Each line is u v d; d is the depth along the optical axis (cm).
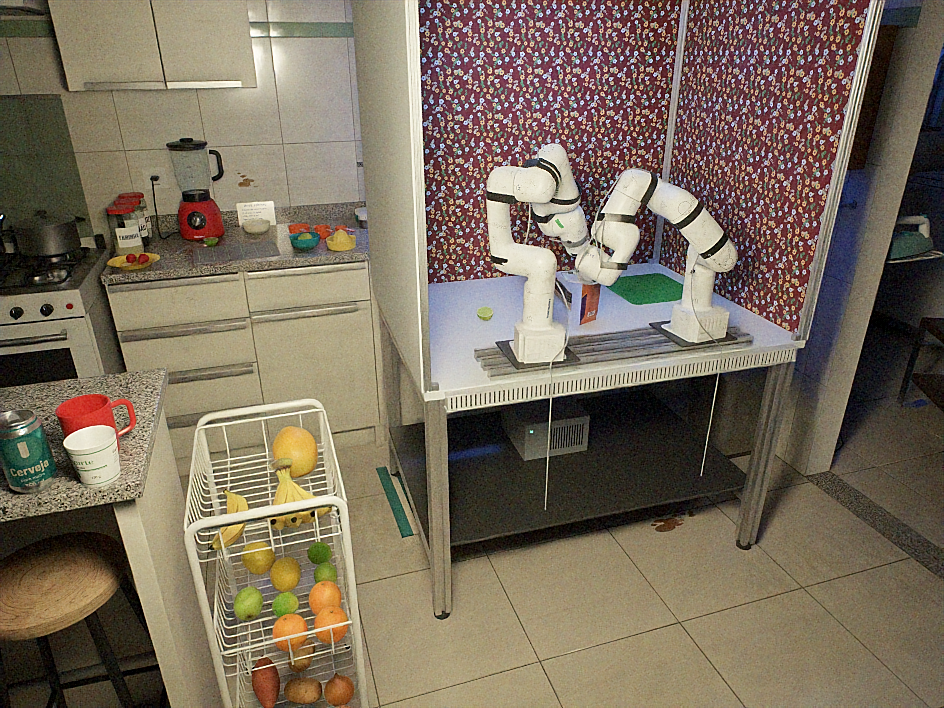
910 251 238.5
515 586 209.9
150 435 117.7
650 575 213.9
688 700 172.6
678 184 243.4
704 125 224.6
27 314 216.2
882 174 214.2
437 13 205.4
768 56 192.4
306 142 278.1
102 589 121.6
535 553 223.7
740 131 207.8
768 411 202.4
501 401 167.1
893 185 217.4
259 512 116.3
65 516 145.2
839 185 173.0
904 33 199.6
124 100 252.3
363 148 212.0
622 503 210.0
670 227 251.9
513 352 176.3
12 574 125.1
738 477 222.4
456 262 240.6
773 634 191.9
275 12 255.8
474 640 190.6
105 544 132.7
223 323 238.4
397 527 236.4
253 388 254.3
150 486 121.2
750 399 260.7
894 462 272.2
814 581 211.0
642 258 262.0
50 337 215.0
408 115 137.2
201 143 248.4
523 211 239.9
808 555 222.0
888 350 374.3
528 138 229.5
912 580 211.3
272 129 272.1
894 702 171.6
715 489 216.4
